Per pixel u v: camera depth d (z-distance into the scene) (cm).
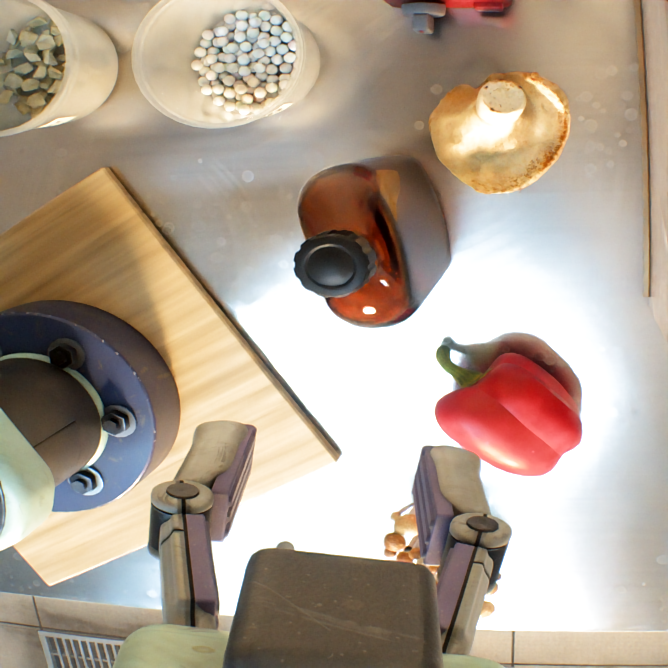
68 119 58.7
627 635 153.8
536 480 62.5
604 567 63.3
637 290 57.8
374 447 64.1
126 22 59.4
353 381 63.1
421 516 19.9
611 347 59.1
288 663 9.4
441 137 55.5
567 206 57.3
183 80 56.9
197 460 19.6
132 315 63.8
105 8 59.4
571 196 57.1
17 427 52.2
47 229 63.3
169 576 15.7
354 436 64.2
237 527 68.0
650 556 62.4
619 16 53.5
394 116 57.8
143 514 68.0
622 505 61.8
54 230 63.2
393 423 63.4
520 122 53.8
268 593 10.5
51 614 177.0
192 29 55.9
